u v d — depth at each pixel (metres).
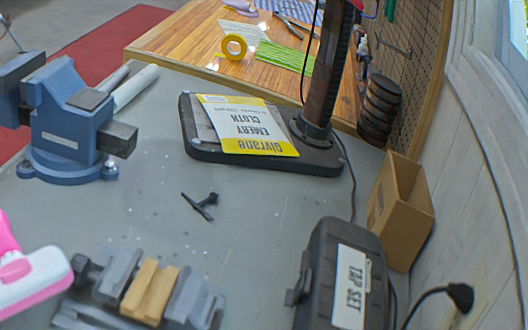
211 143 0.759
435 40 0.515
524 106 0.221
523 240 0.180
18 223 0.668
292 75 1.002
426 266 0.488
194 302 0.490
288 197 0.696
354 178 0.724
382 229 0.548
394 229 0.533
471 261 0.327
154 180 0.731
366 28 1.461
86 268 0.552
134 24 3.727
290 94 0.924
